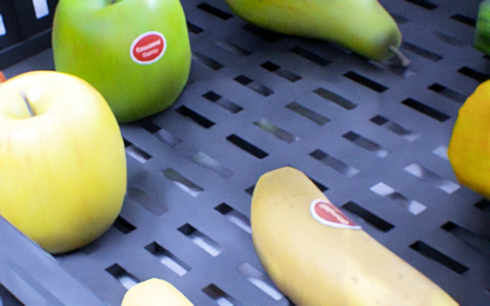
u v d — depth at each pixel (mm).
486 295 518
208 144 645
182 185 640
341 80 676
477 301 516
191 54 752
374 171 602
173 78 663
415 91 655
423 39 699
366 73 678
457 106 637
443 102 643
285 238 512
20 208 563
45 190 557
